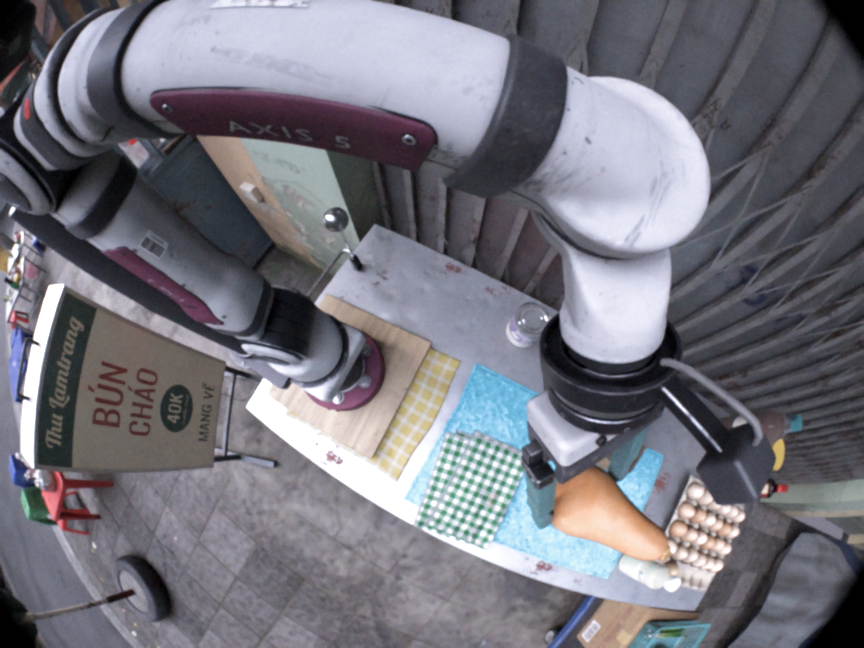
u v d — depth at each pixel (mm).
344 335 433
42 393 301
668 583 269
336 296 682
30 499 632
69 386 389
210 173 1036
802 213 202
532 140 57
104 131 50
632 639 478
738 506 393
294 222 1126
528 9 267
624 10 194
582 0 205
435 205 823
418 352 609
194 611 846
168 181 872
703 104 232
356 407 549
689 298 542
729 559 776
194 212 1066
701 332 590
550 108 53
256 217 1350
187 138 840
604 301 94
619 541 154
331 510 1145
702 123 244
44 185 57
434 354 622
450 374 606
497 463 529
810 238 199
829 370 263
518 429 555
